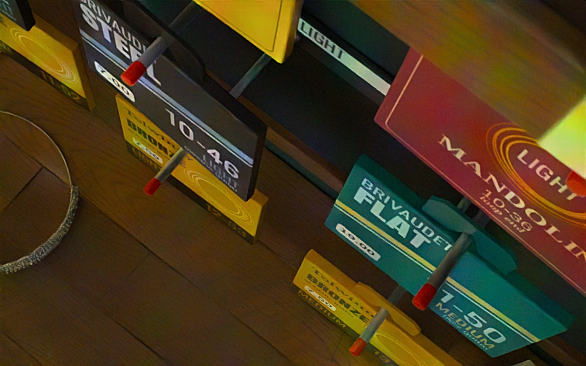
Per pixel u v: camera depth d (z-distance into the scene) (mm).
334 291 595
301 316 884
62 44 596
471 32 159
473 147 310
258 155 443
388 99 327
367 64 580
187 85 424
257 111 780
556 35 148
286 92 714
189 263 887
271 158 918
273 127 778
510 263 393
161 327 871
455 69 172
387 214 436
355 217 470
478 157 313
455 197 667
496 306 437
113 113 916
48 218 886
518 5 149
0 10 523
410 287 501
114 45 456
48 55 634
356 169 417
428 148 335
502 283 409
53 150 902
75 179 897
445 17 161
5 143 900
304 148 776
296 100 714
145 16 400
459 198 664
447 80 288
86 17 452
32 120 908
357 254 902
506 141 292
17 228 882
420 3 162
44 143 903
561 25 148
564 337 748
